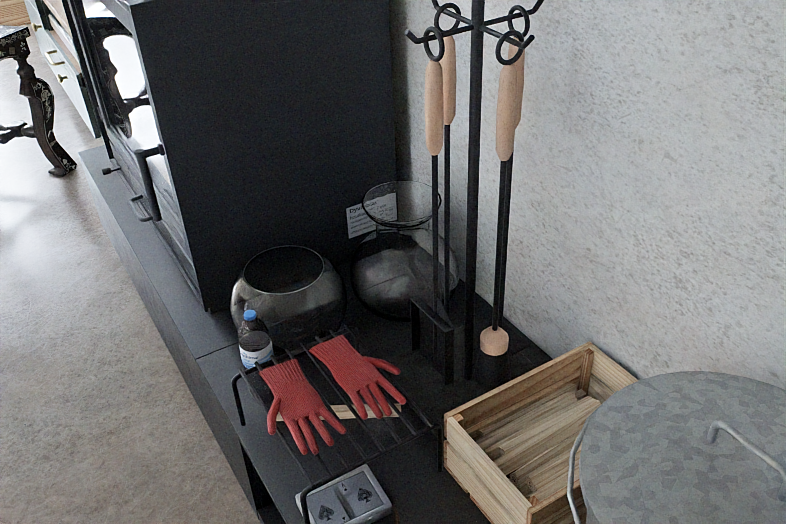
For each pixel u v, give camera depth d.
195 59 1.128
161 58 1.101
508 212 1.065
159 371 1.609
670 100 0.864
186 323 1.378
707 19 0.786
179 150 1.188
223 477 1.375
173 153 1.185
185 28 1.097
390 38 1.380
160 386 1.572
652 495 0.704
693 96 0.834
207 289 1.350
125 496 1.351
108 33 1.658
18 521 1.318
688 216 0.900
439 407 1.169
